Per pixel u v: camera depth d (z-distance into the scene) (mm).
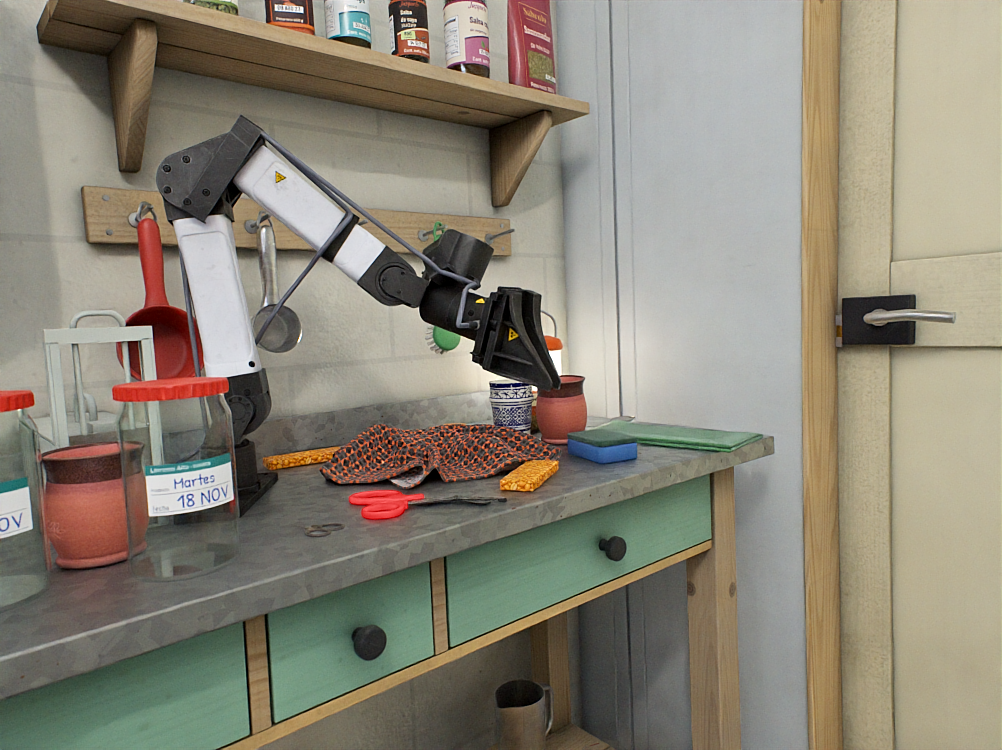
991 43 1047
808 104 1130
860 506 1233
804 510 1194
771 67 1176
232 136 787
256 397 829
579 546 908
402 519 742
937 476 1149
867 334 1173
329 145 1199
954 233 1100
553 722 1450
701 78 1276
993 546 1101
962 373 1109
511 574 832
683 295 1345
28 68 928
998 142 1050
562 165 1556
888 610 1216
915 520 1180
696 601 1143
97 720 556
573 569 902
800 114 1146
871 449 1210
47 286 948
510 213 1467
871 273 1184
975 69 1064
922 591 1183
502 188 1400
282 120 1145
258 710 640
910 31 1123
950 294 1101
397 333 1300
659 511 1015
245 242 1088
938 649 1175
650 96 1363
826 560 1236
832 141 1188
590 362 1546
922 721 1205
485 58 1199
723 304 1281
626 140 1416
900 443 1186
